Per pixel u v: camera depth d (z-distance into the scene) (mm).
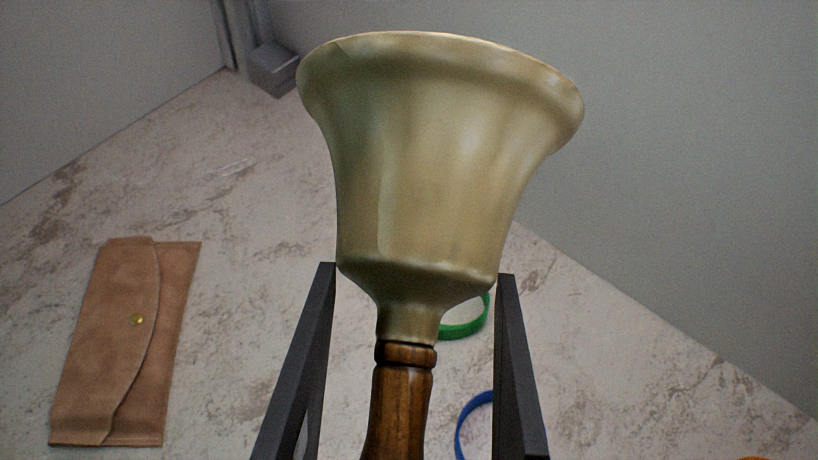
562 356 532
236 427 497
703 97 406
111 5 593
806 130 374
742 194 428
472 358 531
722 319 507
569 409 507
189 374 522
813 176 388
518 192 189
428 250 172
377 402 181
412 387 180
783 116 379
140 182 635
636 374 524
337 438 493
